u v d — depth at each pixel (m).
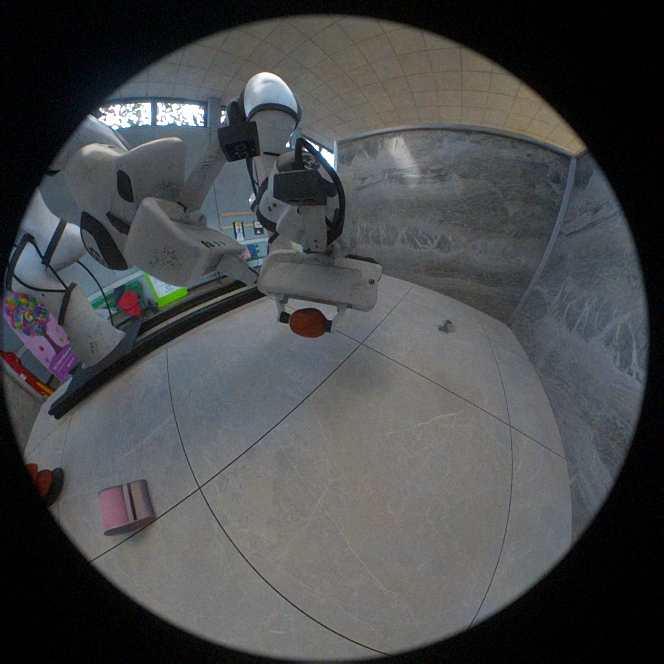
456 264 0.555
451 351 0.313
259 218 0.231
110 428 0.101
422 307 0.509
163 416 0.159
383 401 0.219
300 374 0.260
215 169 0.083
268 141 0.144
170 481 0.092
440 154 0.295
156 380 0.210
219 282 3.344
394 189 0.541
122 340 0.236
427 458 0.142
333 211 0.181
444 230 0.510
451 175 0.332
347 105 1.341
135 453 0.097
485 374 0.247
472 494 0.087
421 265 0.689
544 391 0.168
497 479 0.087
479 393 0.210
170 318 0.412
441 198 0.430
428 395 0.222
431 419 0.187
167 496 0.076
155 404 0.171
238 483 0.118
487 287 0.489
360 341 0.337
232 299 0.431
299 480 0.131
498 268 0.410
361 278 0.197
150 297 2.271
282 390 0.232
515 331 0.397
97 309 1.160
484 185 0.264
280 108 0.086
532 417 0.135
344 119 1.906
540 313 0.253
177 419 0.163
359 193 0.665
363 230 0.797
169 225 0.052
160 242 0.053
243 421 0.184
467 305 0.599
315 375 0.259
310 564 0.056
